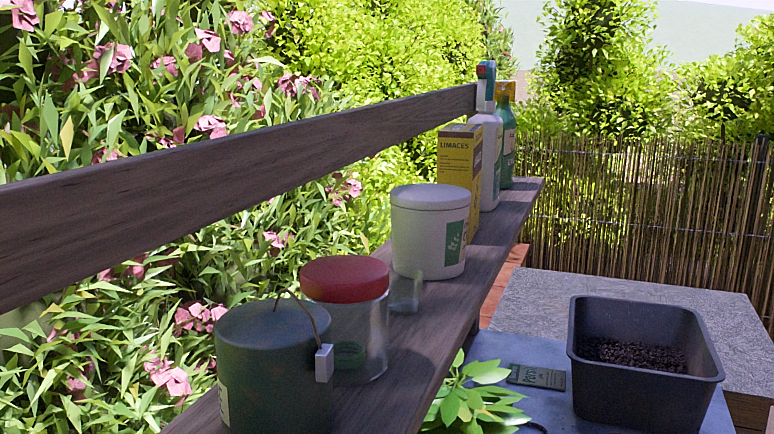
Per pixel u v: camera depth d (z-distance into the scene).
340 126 0.648
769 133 3.292
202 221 0.436
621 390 1.043
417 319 0.619
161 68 1.246
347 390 0.489
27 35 0.993
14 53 1.021
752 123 3.293
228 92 1.412
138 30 1.262
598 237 3.106
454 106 1.124
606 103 3.307
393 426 0.442
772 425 2.491
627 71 3.251
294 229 1.831
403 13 3.173
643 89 3.295
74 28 0.971
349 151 0.678
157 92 1.256
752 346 1.827
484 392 0.747
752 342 1.853
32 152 0.975
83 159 1.042
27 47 0.975
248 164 0.486
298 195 1.749
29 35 1.034
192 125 1.245
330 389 0.424
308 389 0.400
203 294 1.599
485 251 0.829
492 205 1.033
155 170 0.385
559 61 3.499
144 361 1.202
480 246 0.850
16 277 0.299
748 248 2.884
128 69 1.263
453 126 0.871
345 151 0.667
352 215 2.145
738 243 2.889
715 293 2.227
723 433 1.060
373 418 0.452
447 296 0.677
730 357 1.761
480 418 0.727
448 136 0.824
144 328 1.282
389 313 0.632
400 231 0.719
